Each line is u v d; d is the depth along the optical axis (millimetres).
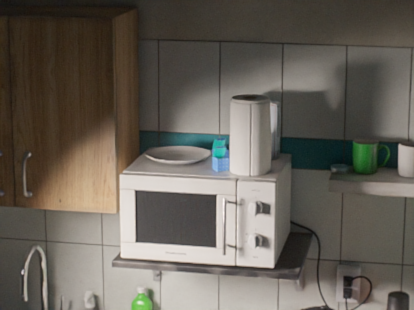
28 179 3440
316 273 3622
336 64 3454
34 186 3441
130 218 3271
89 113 3351
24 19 3324
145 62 3574
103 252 3755
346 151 3511
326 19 3432
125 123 3456
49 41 3324
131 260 3323
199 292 3719
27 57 3350
